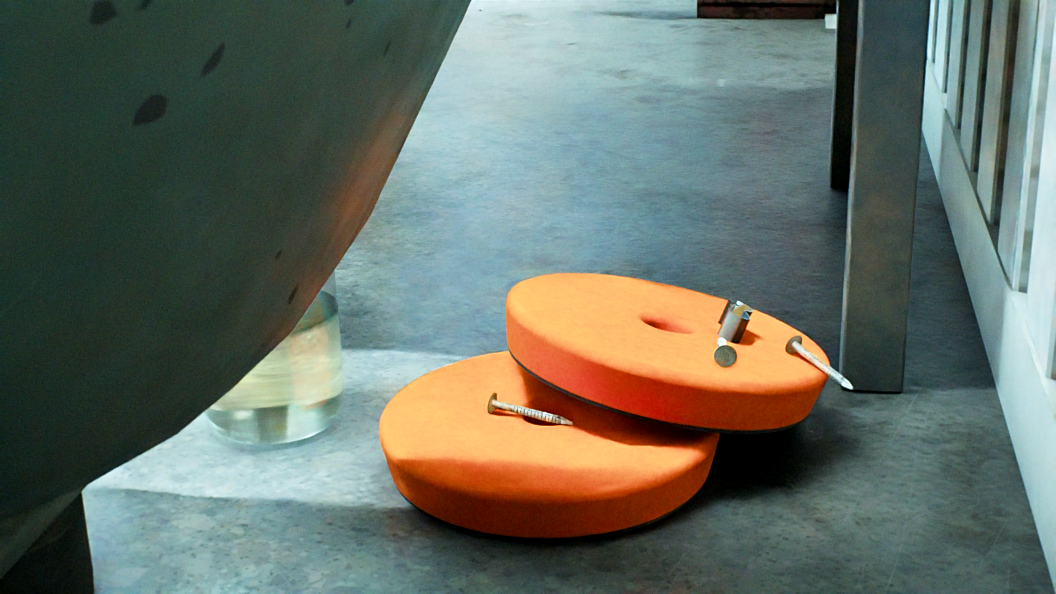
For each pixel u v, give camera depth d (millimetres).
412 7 245
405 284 889
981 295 800
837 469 657
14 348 186
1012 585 567
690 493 630
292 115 221
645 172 1095
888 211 696
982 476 648
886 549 594
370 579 583
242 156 212
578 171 1102
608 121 1237
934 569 579
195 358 240
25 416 200
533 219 998
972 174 881
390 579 582
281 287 265
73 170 177
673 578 578
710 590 569
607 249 938
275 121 216
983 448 672
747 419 628
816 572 579
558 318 656
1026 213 688
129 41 174
